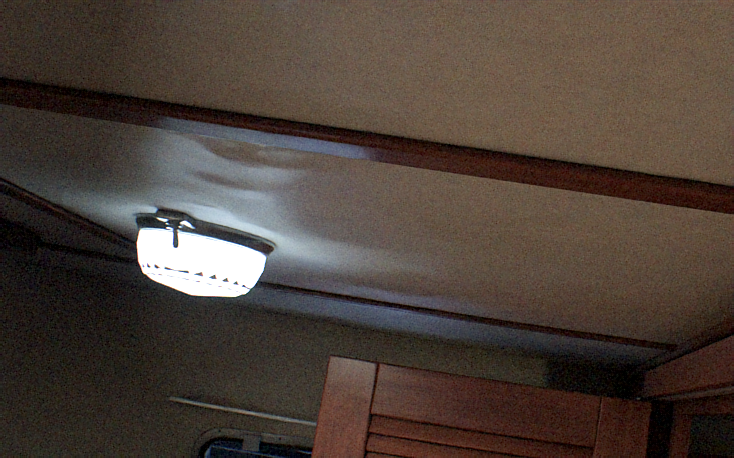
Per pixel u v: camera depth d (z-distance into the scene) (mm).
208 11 316
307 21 315
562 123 388
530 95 360
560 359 1906
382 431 1217
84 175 663
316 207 647
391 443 1218
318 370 1860
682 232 563
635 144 403
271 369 1836
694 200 454
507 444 1228
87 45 367
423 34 313
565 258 707
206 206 712
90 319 1744
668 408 1306
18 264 1695
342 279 1059
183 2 310
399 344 1905
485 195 537
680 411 1215
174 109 433
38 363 1707
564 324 1193
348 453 1202
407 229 680
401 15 300
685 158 413
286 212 684
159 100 435
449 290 1009
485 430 1224
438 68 344
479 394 1235
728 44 289
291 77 376
